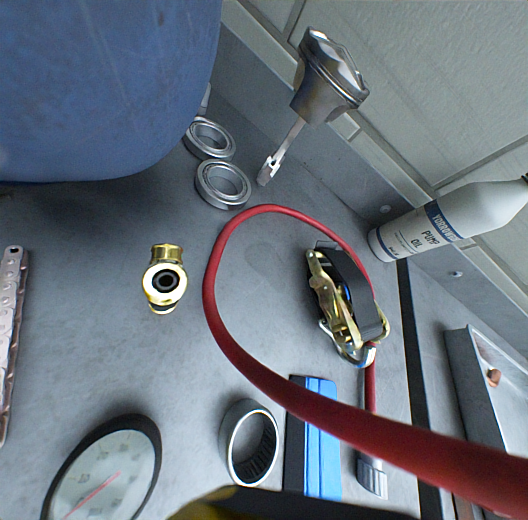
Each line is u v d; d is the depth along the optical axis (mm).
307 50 160
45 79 60
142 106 94
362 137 341
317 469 174
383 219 424
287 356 210
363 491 192
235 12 281
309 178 396
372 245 395
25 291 133
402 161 347
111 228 176
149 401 141
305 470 169
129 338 150
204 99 278
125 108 88
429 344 364
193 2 86
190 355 166
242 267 228
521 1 198
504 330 550
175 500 128
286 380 97
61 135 75
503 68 232
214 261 199
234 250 232
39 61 56
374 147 345
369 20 242
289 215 309
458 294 511
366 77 282
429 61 249
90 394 129
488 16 210
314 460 176
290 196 336
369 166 352
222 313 194
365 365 210
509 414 400
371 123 321
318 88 168
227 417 154
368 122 322
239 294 212
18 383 116
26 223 148
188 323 175
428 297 445
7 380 114
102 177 115
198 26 96
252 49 293
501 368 439
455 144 301
